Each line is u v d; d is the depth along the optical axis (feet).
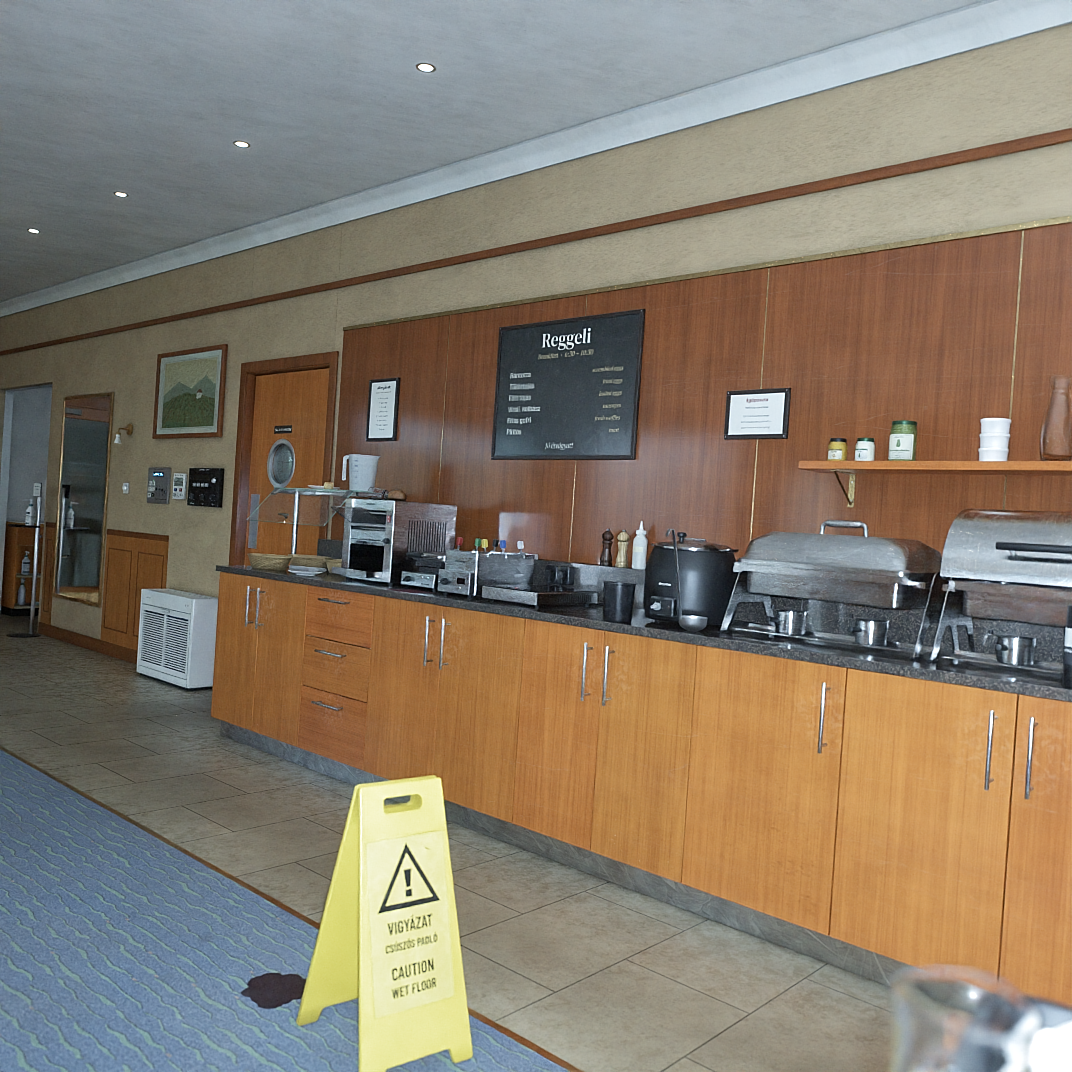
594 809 10.815
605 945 9.190
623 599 10.757
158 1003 7.588
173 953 8.448
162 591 21.705
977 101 10.509
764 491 12.019
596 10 10.866
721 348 12.518
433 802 7.325
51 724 16.611
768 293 12.086
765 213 12.217
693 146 12.995
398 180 16.718
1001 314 10.208
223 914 9.324
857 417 11.239
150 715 17.817
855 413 11.257
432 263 16.436
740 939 9.532
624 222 13.665
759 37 11.217
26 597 32.047
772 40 11.265
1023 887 7.813
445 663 12.489
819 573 9.568
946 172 10.705
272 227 19.657
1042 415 9.901
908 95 11.028
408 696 13.038
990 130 10.405
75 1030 7.126
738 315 12.365
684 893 10.208
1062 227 9.842
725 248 12.595
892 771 8.568
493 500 15.238
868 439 10.748
